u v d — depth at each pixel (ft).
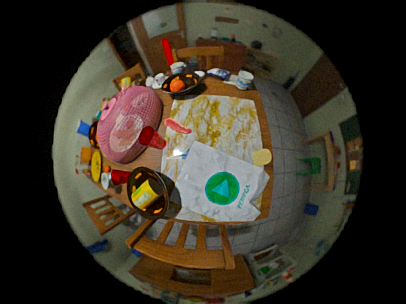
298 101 4.061
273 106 4.166
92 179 0.926
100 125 0.577
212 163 1.017
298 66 1.935
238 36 1.813
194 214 0.941
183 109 1.194
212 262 0.474
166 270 1.091
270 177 1.032
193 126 1.142
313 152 3.365
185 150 1.084
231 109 1.201
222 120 1.163
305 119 3.844
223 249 0.666
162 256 0.453
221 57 1.449
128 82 0.934
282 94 4.524
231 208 0.908
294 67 2.313
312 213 2.000
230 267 0.366
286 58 1.993
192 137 1.115
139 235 0.629
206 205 0.950
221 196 0.955
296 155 3.612
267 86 4.570
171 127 1.105
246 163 1.042
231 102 1.228
